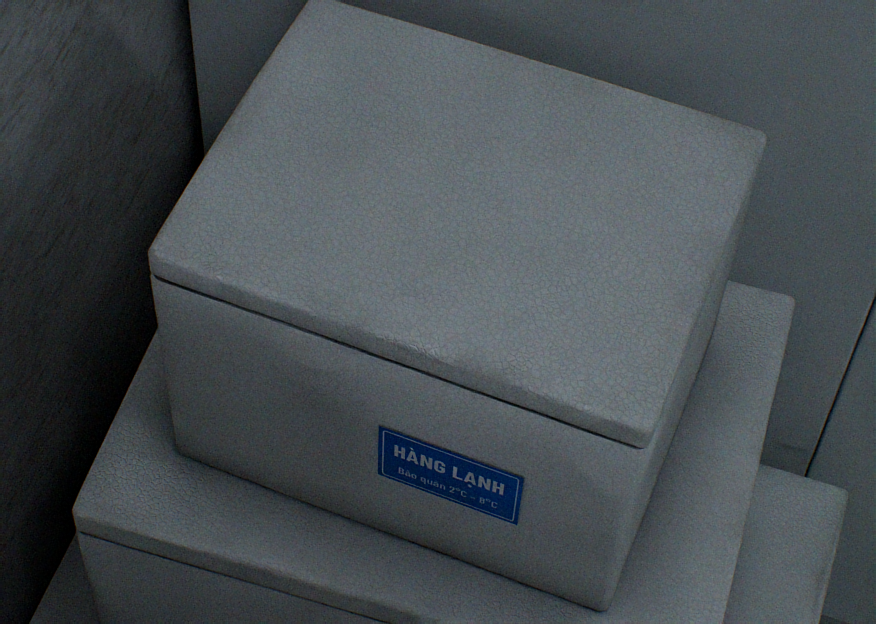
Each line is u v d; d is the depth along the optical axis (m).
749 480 1.184
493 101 1.076
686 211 1.031
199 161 1.683
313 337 1.002
